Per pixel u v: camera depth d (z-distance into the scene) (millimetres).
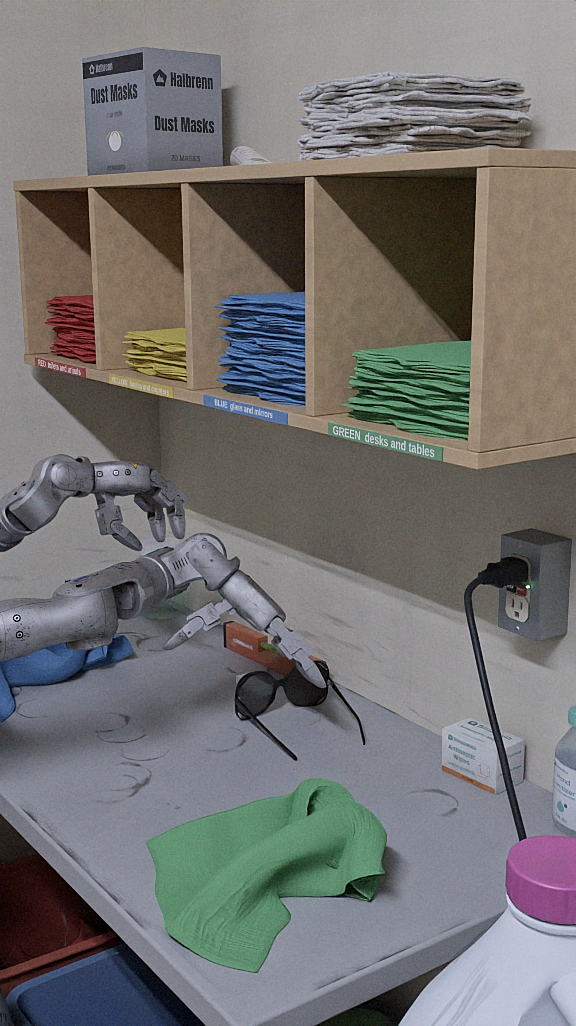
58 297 1787
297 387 1300
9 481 1896
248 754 1482
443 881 1197
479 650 1214
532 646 1375
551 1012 482
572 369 1091
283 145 1629
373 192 1227
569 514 1299
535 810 1339
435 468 1468
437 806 1349
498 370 1038
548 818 1321
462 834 1288
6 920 1929
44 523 1508
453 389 1092
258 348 1354
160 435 2036
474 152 994
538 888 473
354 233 1223
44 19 1787
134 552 2053
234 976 1051
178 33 1805
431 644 1523
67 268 1832
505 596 1331
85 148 1862
